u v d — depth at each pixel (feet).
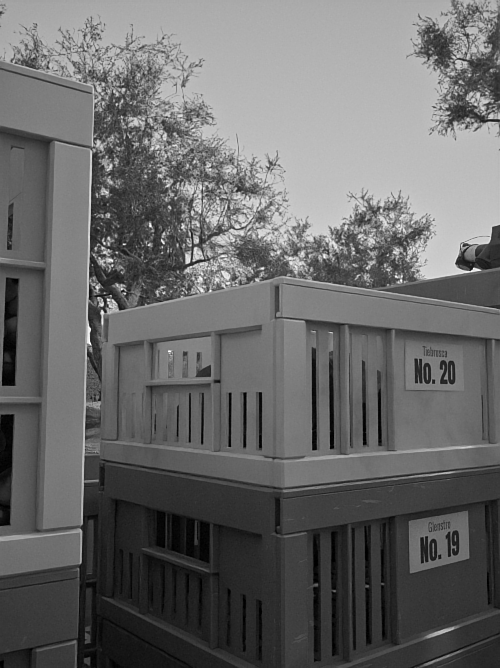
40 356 1.295
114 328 2.370
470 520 2.143
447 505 2.028
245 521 1.731
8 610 1.202
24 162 1.306
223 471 1.822
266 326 1.721
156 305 2.154
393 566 1.879
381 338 1.953
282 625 1.601
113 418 2.352
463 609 2.086
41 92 1.307
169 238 30.974
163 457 2.064
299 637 1.626
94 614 2.595
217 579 1.844
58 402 1.278
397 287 4.232
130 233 30.203
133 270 29.984
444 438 2.098
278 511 1.665
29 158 1.312
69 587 1.268
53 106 1.319
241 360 1.839
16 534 1.227
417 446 2.013
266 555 1.660
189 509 1.931
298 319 1.716
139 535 2.196
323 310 1.767
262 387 1.718
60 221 1.308
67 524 1.270
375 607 1.841
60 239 1.305
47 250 1.295
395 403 1.924
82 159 1.344
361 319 1.857
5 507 1.274
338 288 1.807
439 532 2.037
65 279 1.305
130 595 2.236
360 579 1.813
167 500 2.025
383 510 1.848
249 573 1.750
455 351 2.165
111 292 32.642
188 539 2.554
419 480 1.952
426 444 2.040
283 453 1.646
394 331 1.944
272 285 1.719
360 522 1.829
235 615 1.784
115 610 2.229
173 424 2.086
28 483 1.264
